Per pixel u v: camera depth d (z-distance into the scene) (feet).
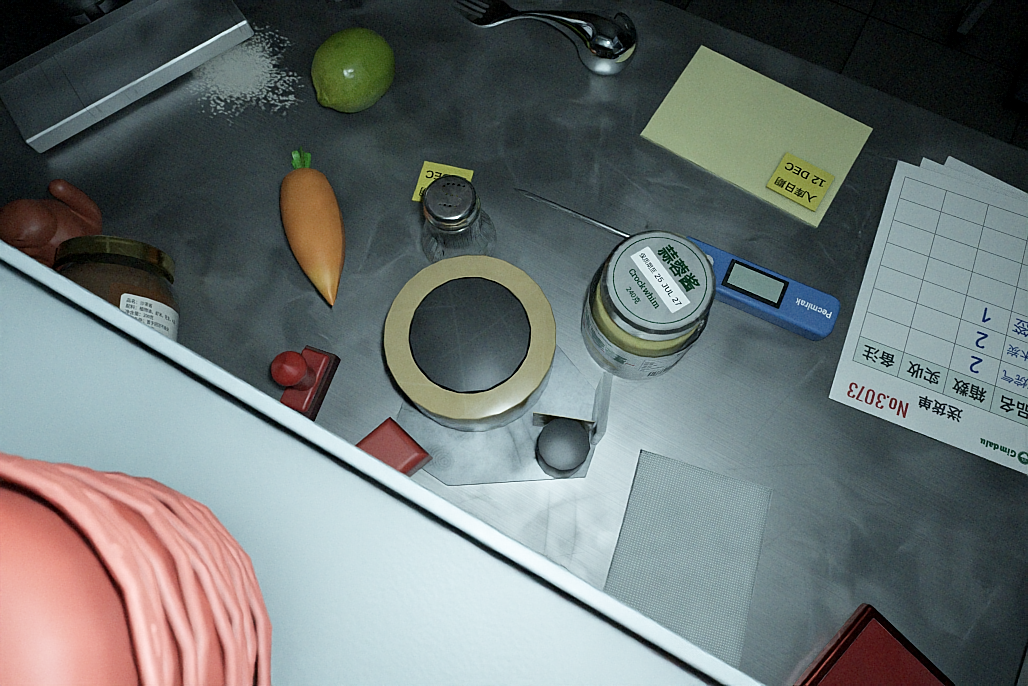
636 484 1.409
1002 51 5.028
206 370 0.517
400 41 1.782
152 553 0.354
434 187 1.349
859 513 1.387
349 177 1.660
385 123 1.705
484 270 1.386
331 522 0.512
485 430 1.433
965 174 1.608
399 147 1.683
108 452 0.533
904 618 1.324
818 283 1.543
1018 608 1.324
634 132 1.678
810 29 5.135
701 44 1.754
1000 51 5.029
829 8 5.190
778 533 1.379
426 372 1.320
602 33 1.597
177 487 0.523
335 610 0.493
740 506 1.386
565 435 1.271
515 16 1.739
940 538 1.368
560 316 1.535
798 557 1.364
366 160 1.674
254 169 1.674
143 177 1.676
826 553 1.365
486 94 1.724
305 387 1.416
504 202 1.628
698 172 1.639
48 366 0.556
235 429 0.536
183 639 0.346
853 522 1.382
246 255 1.603
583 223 1.605
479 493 1.419
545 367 1.320
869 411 1.437
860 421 1.444
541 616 0.488
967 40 5.067
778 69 1.724
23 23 1.703
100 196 1.662
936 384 1.451
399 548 0.505
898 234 1.560
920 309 1.503
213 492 0.521
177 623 0.347
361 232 1.613
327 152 1.684
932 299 1.510
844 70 5.014
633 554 1.367
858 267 1.552
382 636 0.486
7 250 0.553
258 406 0.508
